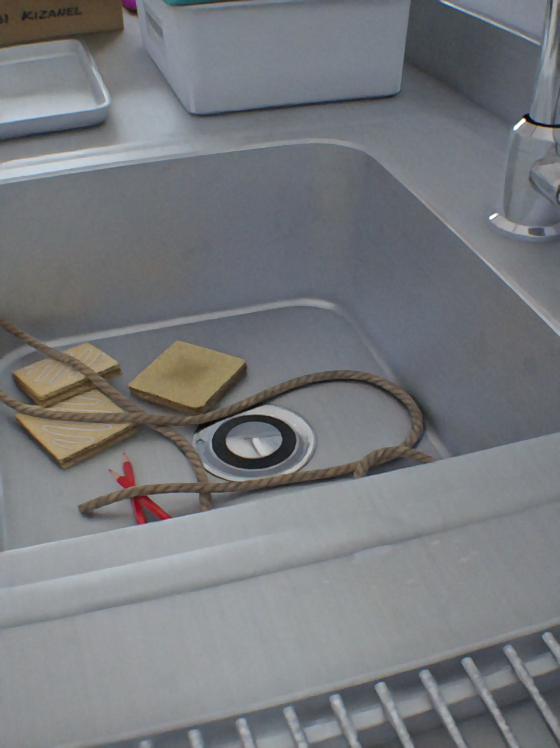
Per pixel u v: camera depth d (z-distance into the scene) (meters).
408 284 0.585
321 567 0.295
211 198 0.636
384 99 0.712
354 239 0.666
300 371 0.646
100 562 0.294
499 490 0.320
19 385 0.622
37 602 0.277
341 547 0.299
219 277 0.688
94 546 0.300
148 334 0.689
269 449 0.570
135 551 0.298
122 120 0.676
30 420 0.582
